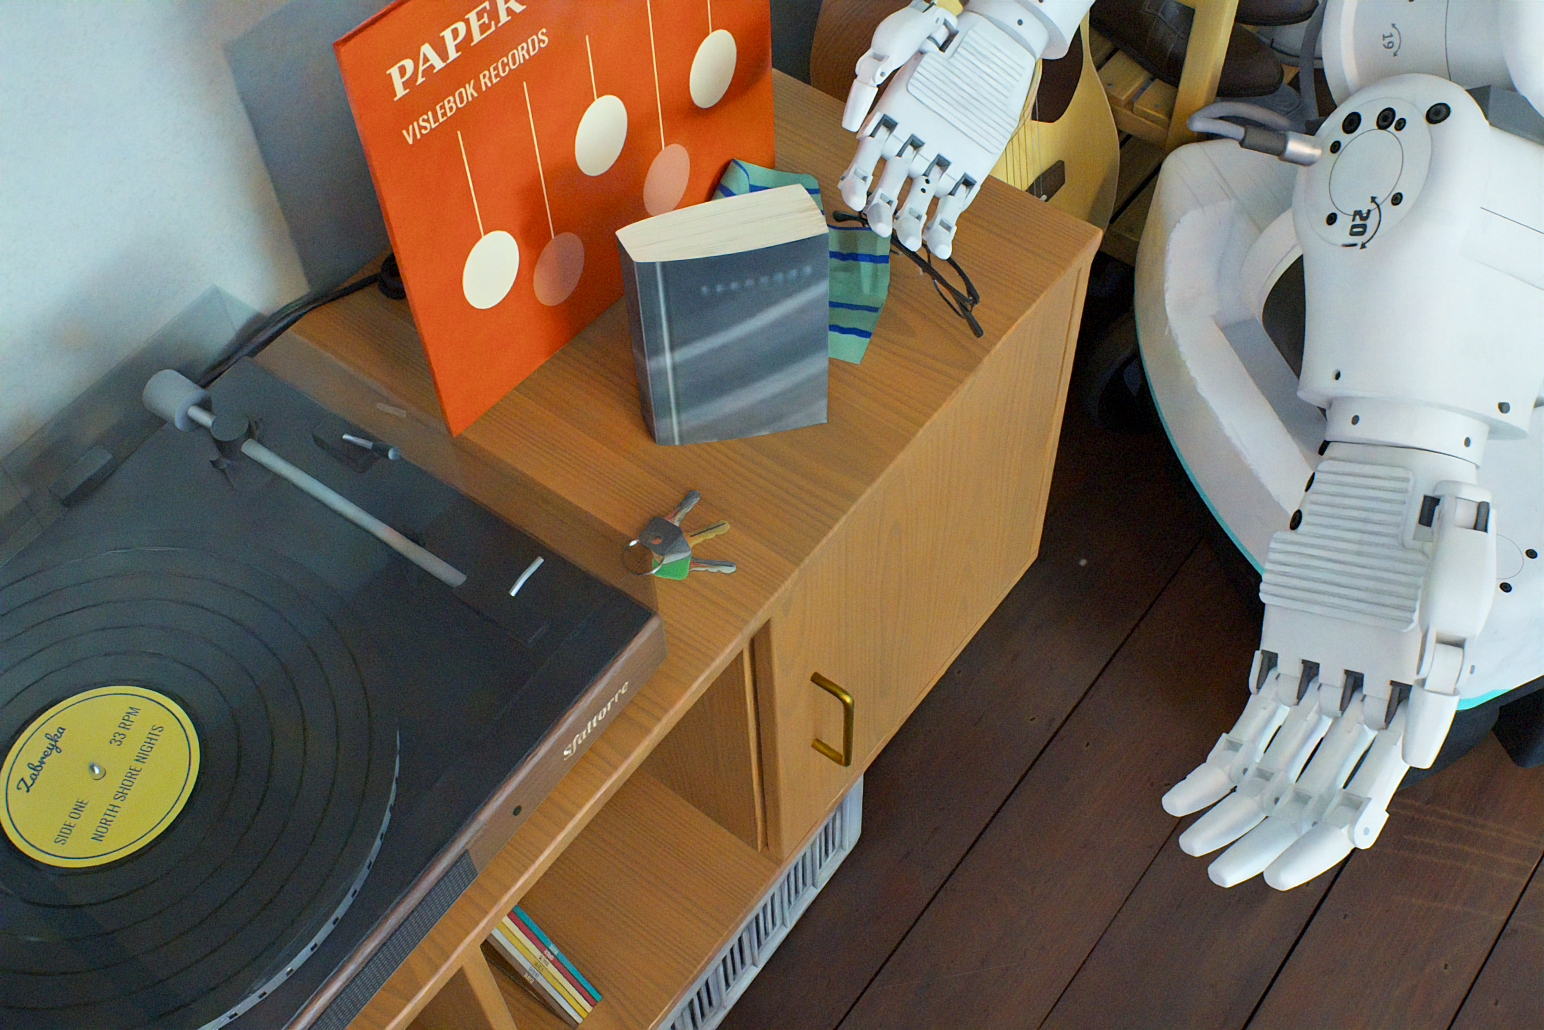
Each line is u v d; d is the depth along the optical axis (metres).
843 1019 1.501
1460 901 1.539
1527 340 0.599
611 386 1.117
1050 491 1.814
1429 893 1.544
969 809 1.605
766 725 1.169
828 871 1.548
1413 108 0.586
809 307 0.999
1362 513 0.607
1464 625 0.540
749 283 0.967
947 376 1.113
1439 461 0.593
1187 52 1.647
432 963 0.894
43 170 0.965
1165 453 1.839
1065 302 1.212
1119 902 1.549
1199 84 1.664
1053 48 1.034
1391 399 0.597
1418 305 0.581
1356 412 0.607
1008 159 1.540
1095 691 1.674
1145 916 1.540
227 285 1.132
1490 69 0.593
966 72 1.010
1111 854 1.575
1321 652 0.616
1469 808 1.591
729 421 1.072
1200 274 1.536
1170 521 1.788
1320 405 0.649
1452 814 1.588
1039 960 1.519
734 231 0.953
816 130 1.251
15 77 0.919
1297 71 2.044
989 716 1.662
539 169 1.005
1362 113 0.605
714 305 0.977
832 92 1.417
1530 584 1.291
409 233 0.944
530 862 0.926
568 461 1.082
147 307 1.083
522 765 0.886
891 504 1.122
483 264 1.012
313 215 1.166
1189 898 1.548
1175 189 1.546
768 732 1.176
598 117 1.023
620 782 0.964
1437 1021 1.477
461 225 0.976
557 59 0.964
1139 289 1.633
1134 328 1.677
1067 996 1.500
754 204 0.965
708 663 0.994
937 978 1.512
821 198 1.211
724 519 1.053
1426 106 0.581
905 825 1.598
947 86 1.009
